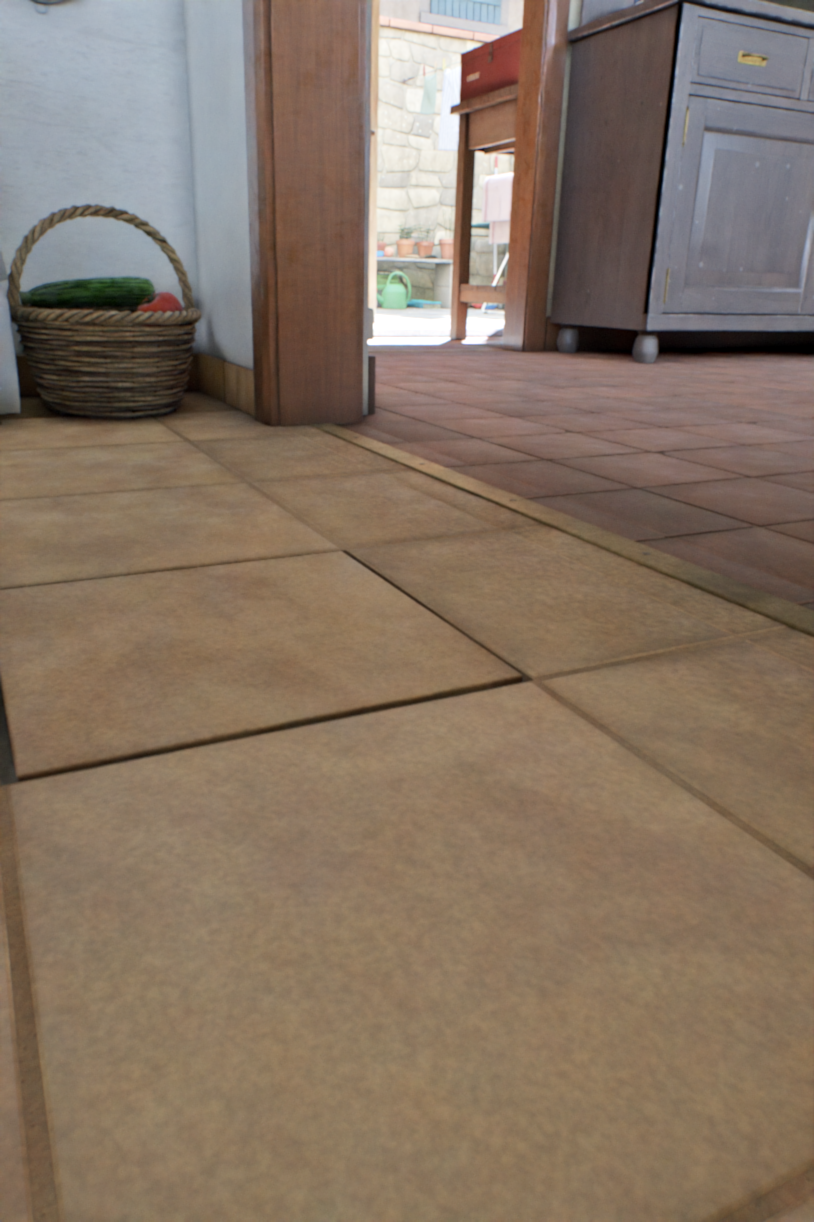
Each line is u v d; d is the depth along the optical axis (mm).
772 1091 228
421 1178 204
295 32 1097
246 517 768
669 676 473
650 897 300
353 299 1238
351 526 748
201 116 1402
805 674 480
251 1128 215
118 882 301
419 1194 200
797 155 2486
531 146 2653
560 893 301
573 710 434
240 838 326
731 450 1154
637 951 275
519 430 1272
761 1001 257
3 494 825
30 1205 196
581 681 464
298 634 517
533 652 499
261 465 985
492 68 2910
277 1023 245
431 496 863
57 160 1410
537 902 296
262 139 1128
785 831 339
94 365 1215
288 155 1139
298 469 969
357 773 371
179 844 322
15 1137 211
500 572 637
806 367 2507
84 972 261
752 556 692
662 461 1068
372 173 4380
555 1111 221
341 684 454
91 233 1464
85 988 255
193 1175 203
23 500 806
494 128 2982
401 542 708
